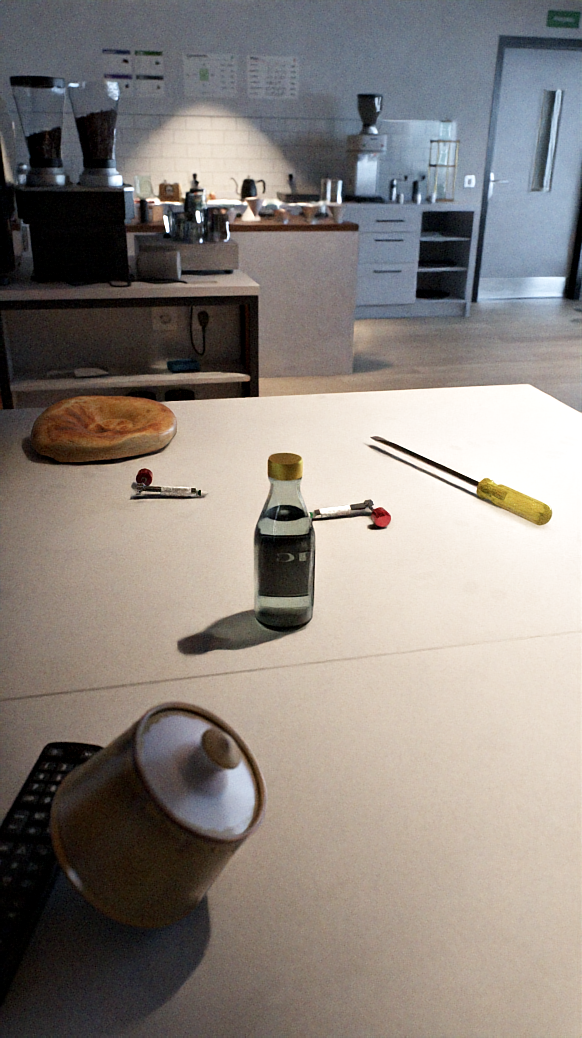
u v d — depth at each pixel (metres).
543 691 0.685
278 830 0.541
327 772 0.592
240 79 6.397
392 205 6.426
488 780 0.587
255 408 1.406
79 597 0.814
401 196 6.542
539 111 7.109
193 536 0.944
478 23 6.609
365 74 6.581
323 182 6.648
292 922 0.478
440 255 7.255
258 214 5.153
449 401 1.463
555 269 7.762
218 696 0.672
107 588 0.831
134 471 1.128
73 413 1.228
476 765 0.601
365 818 0.552
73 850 0.442
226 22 6.214
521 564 0.893
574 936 0.472
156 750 0.450
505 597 0.827
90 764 0.467
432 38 6.580
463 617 0.791
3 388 2.591
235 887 0.499
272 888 0.499
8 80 6.059
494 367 5.360
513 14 6.639
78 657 0.719
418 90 6.721
